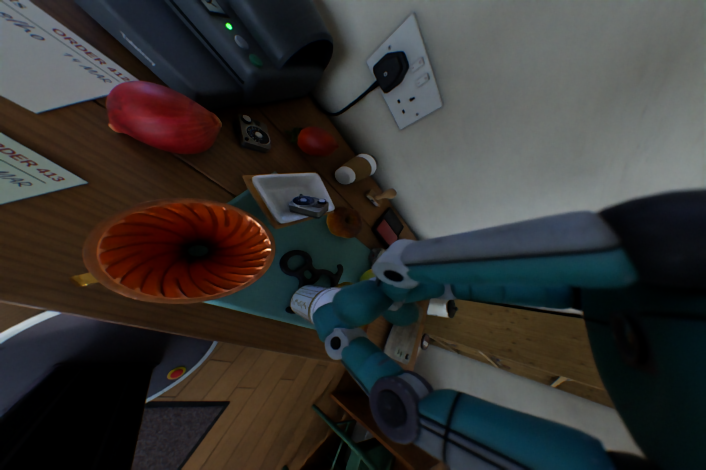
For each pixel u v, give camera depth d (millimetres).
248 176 219
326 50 261
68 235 146
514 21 216
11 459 271
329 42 247
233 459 899
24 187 134
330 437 1330
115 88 138
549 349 731
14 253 130
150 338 587
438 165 409
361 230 430
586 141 286
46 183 140
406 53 265
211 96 200
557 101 260
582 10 196
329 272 330
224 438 881
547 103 265
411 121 342
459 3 219
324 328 74
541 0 199
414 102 314
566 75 237
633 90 229
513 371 1281
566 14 201
